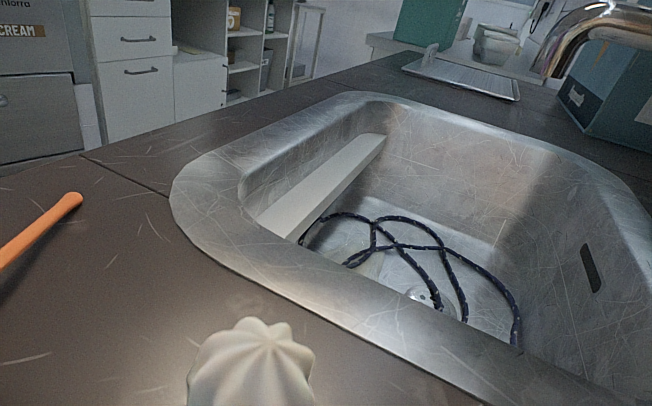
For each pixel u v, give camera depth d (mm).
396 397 118
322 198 294
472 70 748
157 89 1869
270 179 251
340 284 155
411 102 449
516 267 429
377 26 3490
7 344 108
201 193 192
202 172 211
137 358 112
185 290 138
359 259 380
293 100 367
